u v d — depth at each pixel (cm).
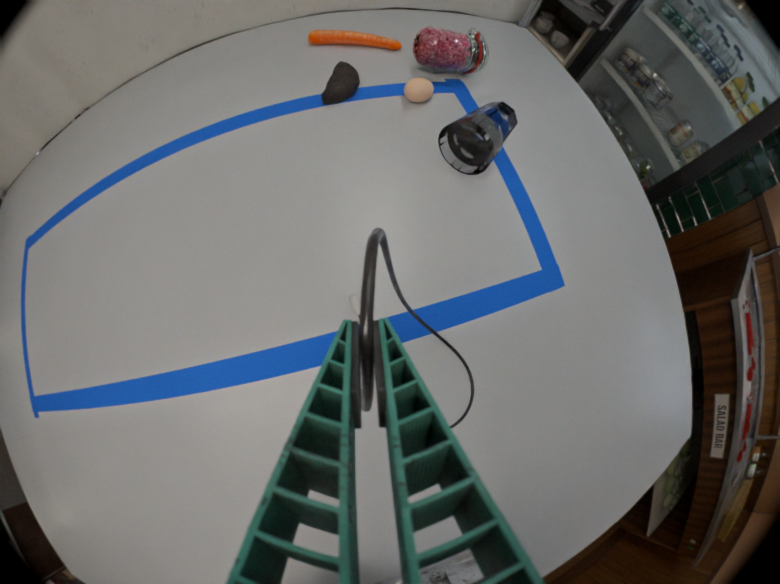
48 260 27.5
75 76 23.6
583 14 52.4
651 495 87.1
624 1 30.1
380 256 35.4
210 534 24.1
